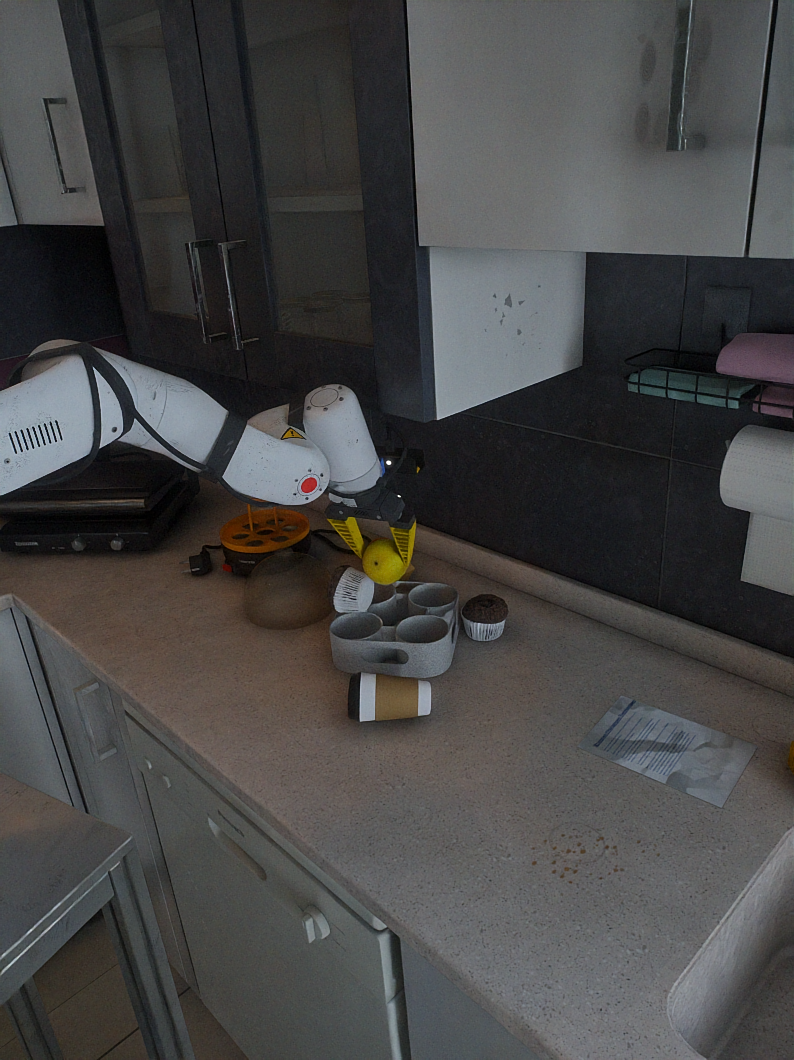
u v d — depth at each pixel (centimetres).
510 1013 70.2
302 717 109.2
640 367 97.4
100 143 125.7
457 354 94.9
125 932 92.3
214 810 111.5
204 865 125.0
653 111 63.1
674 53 56.8
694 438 105.2
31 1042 129.7
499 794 93.7
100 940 184.0
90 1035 163.8
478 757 99.6
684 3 55.2
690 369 102.3
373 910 82.8
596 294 108.3
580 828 88.3
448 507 144.6
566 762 97.8
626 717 104.4
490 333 98.0
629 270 103.7
